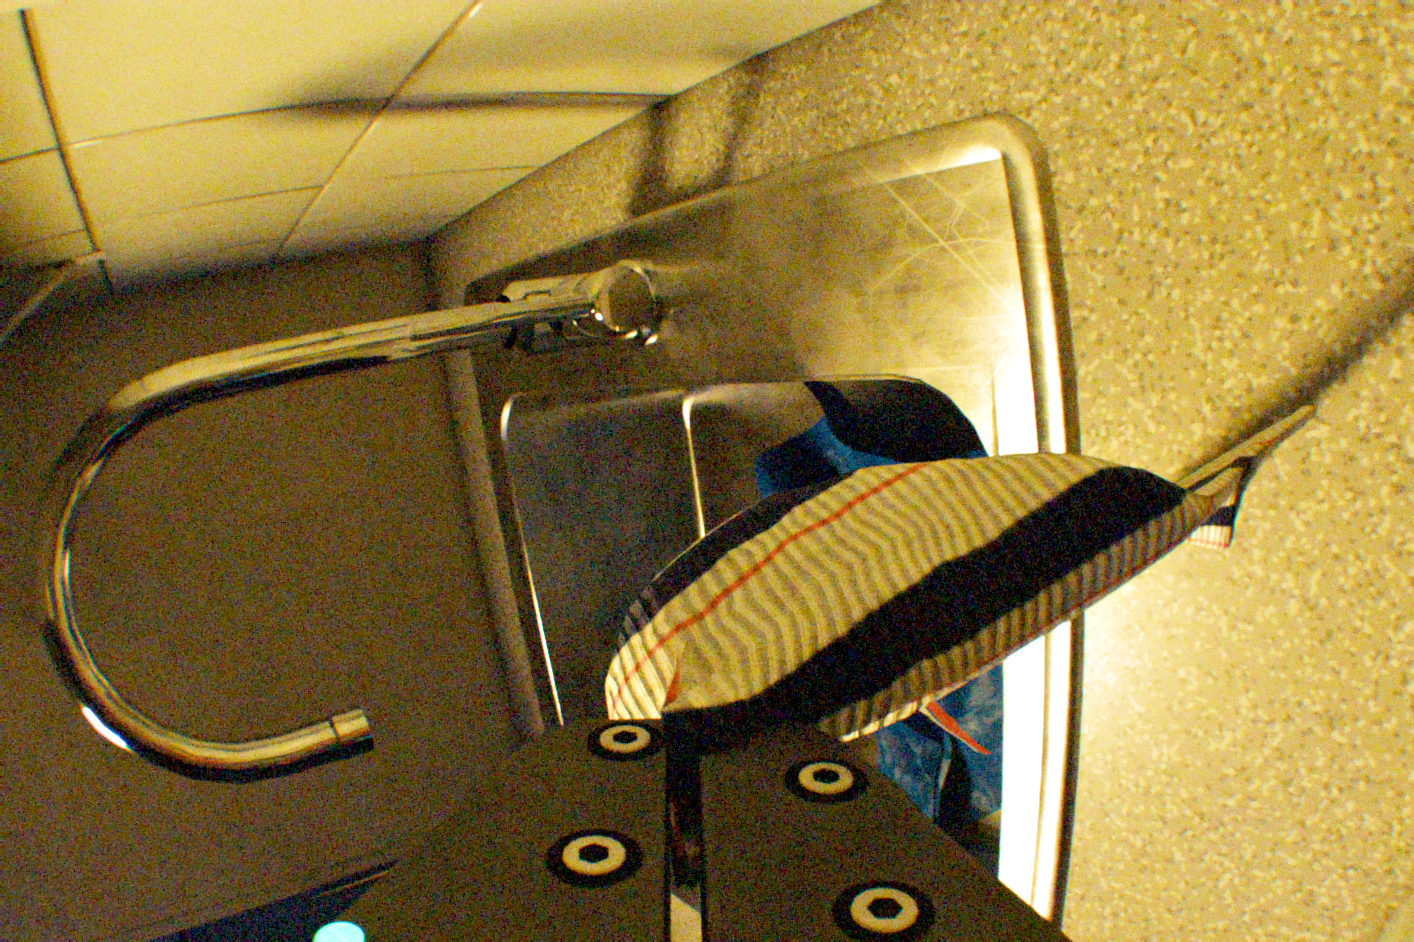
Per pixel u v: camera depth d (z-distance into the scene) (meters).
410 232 0.679
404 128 0.369
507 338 0.425
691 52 0.334
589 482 0.725
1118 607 0.279
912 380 0.335
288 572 0.688
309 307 0.677
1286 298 0.202
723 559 0.112
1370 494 0.192
